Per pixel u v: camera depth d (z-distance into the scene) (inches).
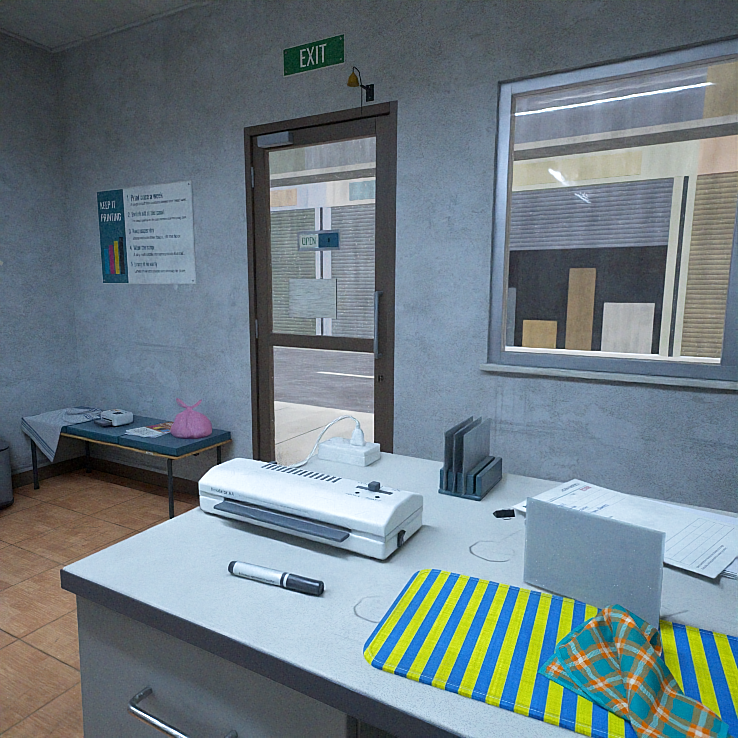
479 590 26.93
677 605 26.24
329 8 101.48
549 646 22.83
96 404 149.89
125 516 122.44
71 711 66.93
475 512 36.66
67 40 135.06
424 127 95.25
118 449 147.56
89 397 151.02
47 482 143.73
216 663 24.82
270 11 107.76
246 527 34.21
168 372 134.48
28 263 138.57
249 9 110.09
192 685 25.81
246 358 121.61
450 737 18.79
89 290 145.47
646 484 84.74
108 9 119.77
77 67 136.93
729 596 27.09
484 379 95.31
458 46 90.83
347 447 46.67
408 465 46.27
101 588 27.76
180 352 131.60
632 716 18.61
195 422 118.13
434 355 99.38
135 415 139.86
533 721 19.17
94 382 149.16
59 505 128.70
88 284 145.37
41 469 144.86
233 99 114.74
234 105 114.80
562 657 21.86
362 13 98.42
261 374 120.80
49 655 76.89
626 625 21.53
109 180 136.42
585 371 86.46
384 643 22.90
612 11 79.68
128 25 125.57
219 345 125.12
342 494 32.07
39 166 139.33
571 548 26.03
